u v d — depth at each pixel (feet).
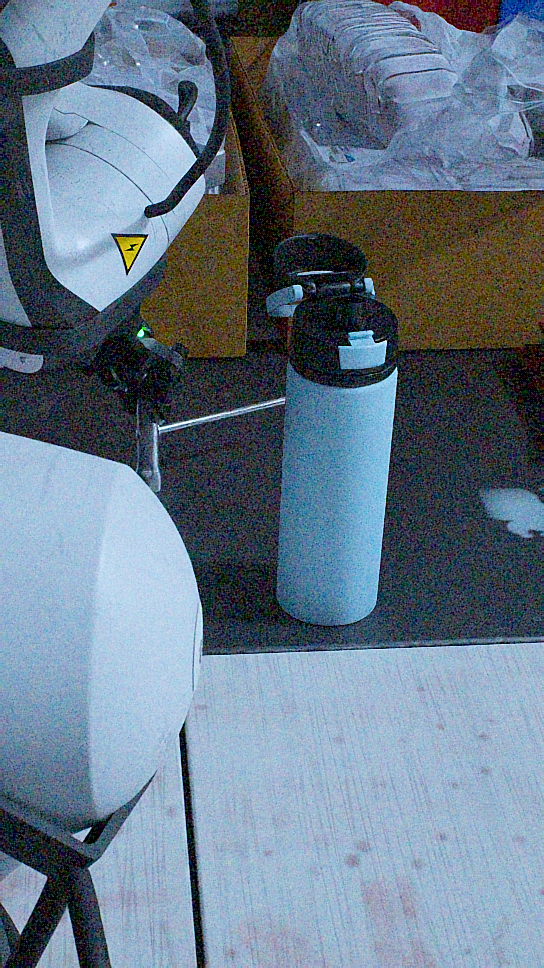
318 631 3.235
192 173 2.489
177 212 2.710
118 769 1.107
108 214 2.586
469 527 3.638
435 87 4.638
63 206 2.562
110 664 1.068
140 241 2.639
